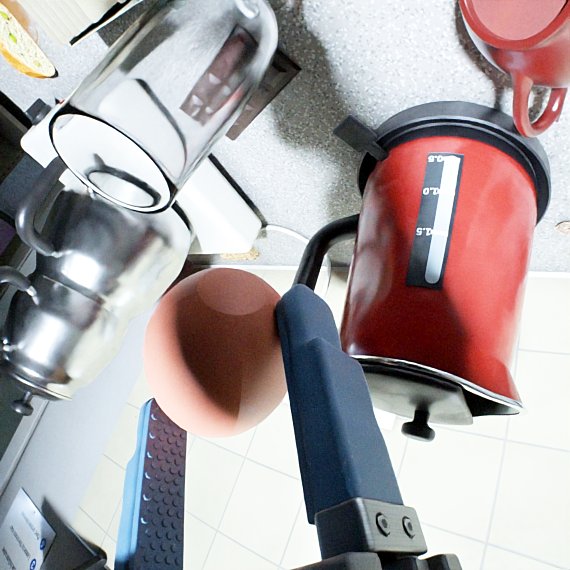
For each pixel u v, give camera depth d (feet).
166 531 0.399
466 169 0.839
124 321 1.365
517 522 0.978
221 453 1.632
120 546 0.375
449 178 0.837
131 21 0.999
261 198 1.605
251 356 0.382
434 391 0.693
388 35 0.820
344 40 0.870
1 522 2.168
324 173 1.336
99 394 2.359
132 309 1.374
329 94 1.033
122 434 2.007
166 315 0.397
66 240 1.197
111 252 1.233
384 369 0.718
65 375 1.175
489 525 1.011
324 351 0.325
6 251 5.975
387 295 0.787
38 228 5.504
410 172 0.898
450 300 0.732
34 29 1.123
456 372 0.689
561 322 1.222
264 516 1.375
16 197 11.135
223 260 2.306
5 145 6.799
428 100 0.936
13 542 1.995
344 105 1.050
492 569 0.943
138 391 2.135
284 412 1.597
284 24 0.882
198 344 0.373
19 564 1.871
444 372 0.685
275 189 1.517
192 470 1.654
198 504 1.539
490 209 0.804
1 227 12.881
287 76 1.009
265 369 0.394
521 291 0.810
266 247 1.972
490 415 0.806
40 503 2.077
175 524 0.411
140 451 0.454
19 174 9.461
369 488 0.245
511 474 1.058
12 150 6.923
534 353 1.219
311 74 0.993
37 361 1.118
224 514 1.457
